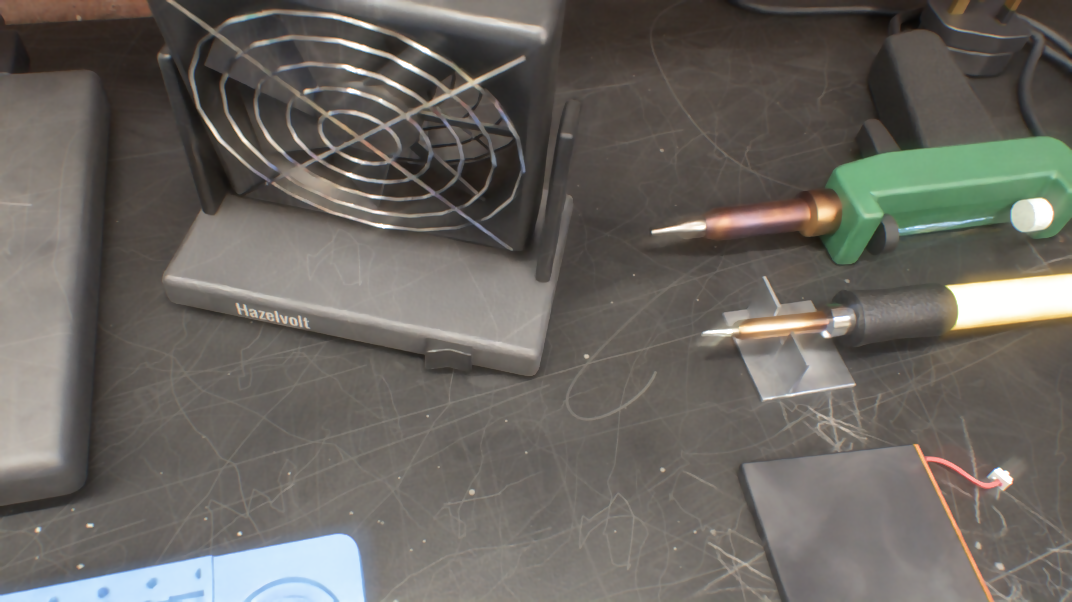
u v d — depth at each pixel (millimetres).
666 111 452
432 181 355
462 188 337
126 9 477
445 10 242
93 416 318
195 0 253
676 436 336
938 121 419
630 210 407
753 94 468
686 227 375
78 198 341
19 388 288
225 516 300
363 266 346
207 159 335
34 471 275
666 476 325
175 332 343
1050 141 413
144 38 448
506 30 242
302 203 347
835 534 311
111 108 415
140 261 362
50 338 301
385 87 285
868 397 356
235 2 250
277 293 334
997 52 479
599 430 334
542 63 249
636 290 378
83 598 271
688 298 378
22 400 286
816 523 313
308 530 300
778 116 459
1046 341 383
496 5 243
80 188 344
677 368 355
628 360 355
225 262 340
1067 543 325
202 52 288
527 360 331
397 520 305
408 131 298
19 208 334
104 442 312
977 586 305
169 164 396
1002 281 374
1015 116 478
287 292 335
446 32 244
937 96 431
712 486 324
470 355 328
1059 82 502
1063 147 411
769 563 306
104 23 452
